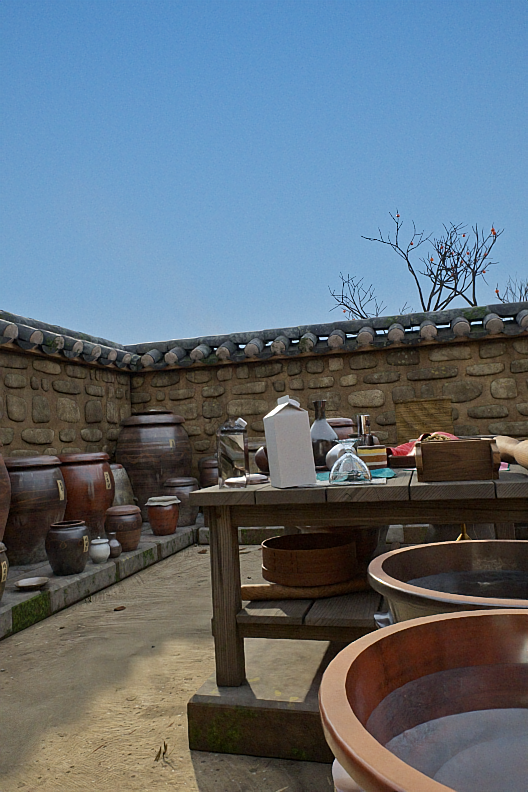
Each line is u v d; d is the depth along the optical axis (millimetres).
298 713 1283
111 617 2436
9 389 3679
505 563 1033
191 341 5157
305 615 1384
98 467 3630
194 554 3697
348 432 2088
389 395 4606
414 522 1313
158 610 2499
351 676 519
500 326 4300
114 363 4778
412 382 4562
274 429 1371
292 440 1377
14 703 1655
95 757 1342
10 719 1558
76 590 2685
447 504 1296
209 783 1214
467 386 4428
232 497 1377
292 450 1374
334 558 1481
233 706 1328
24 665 1945
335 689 478
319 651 1600
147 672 1825
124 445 4496
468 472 1302
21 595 2416
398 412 4136
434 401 4022
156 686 1716
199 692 1382
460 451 1309
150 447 4426
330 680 496
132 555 3215
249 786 1196
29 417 3845
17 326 3606
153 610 2503
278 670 1486
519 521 1253
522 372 4345
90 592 2790
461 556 1049
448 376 4473
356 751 384
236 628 1409
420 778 350
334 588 1484
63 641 2166
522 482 1204
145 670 1842
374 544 1877
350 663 530
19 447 3729
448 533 2286
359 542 1831
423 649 618
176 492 4106
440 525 2318
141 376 5208
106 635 2207
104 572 2919
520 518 1253
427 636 625
